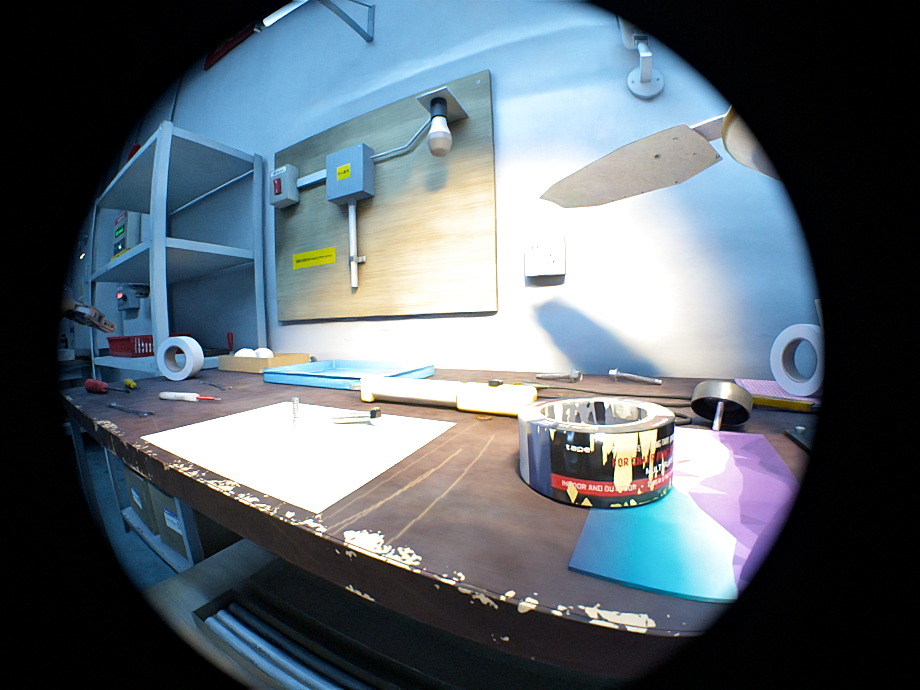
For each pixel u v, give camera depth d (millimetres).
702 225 620
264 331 1215
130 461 318
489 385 429
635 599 123
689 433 312
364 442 330
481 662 621
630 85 633
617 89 657
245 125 1232
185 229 1495
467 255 838
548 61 714
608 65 656
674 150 366
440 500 216
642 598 123
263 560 950
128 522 1300
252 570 900
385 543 172
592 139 696
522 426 235
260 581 840
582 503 197
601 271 720
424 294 904
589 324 742
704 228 619
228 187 1304
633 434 186
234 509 217
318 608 770
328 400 529
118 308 1884
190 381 753
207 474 252
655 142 354
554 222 755
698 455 257
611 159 403
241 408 480
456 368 902
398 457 290
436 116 731
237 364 912
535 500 212
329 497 221
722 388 308
